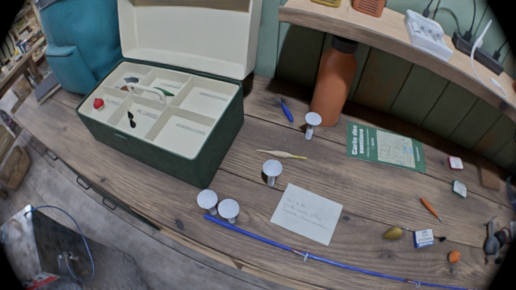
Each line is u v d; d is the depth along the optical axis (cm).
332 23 31.0
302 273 38.8
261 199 47.1
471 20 28.9
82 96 65.1
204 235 42.8
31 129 57.9
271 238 42.7
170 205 46.0
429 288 34.1
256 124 57.4
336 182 49.0
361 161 51.7
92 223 128.0
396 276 36.8
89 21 43.4
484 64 29.6
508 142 42.5
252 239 42.6
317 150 53.4
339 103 50.2
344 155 52.7
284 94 63.1
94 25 44.8
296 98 62.3
